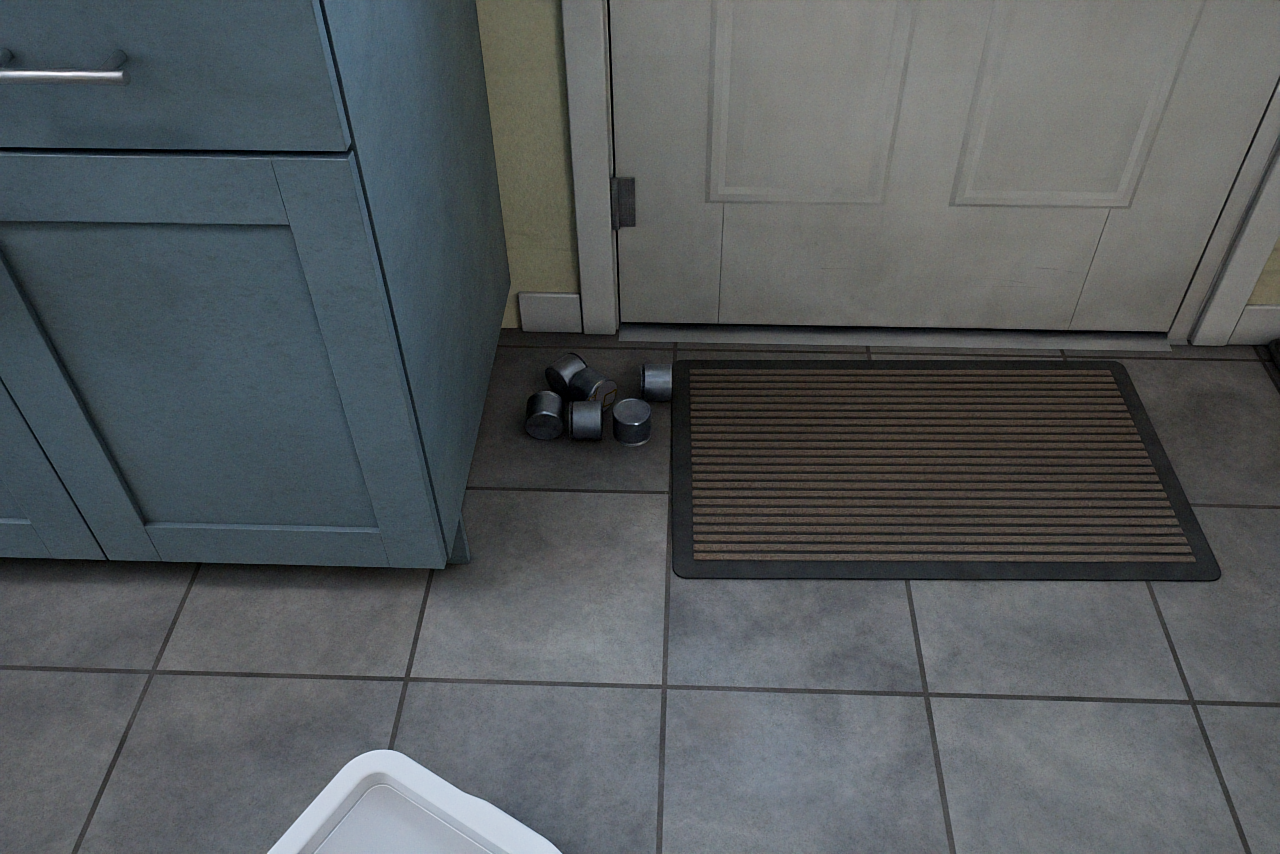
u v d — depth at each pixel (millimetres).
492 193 1590
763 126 1554
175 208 968
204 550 1328
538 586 1445
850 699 1316
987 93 1503
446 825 990
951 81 1498
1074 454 1607
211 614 1416
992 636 1381
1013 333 1817
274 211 966
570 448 1634
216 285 1039
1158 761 1253
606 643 1378
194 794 1233
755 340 1815
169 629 1399
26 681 1344
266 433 1185
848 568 1458
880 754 1262
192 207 967
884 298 1772
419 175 1158
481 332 1527
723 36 1459
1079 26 1432
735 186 1630
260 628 1399
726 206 1658
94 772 1254
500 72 1512
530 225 1694
